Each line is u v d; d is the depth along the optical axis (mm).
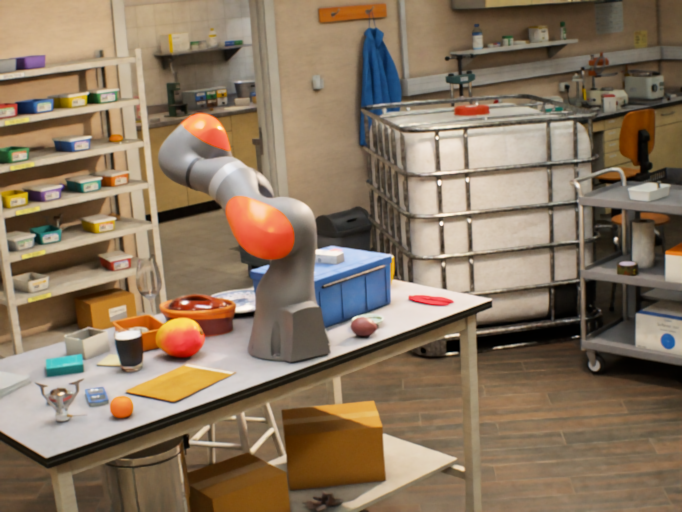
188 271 7677
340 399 4135
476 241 5469
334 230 6754
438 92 7626
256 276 3436
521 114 5724
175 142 3231
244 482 3309
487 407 4852
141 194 6069
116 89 5469
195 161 3202
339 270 3379
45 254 5717
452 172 5332
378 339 3209
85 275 5590
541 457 4289
